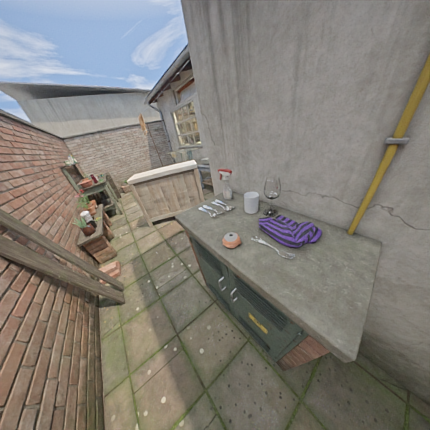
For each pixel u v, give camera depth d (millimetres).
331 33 315
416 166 311
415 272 397
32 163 1393
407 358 516
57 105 3499
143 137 4362
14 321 554
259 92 541
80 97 3739
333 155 453
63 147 2914
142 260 1733
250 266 467
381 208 408
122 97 4384
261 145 663
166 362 852
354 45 297
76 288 1091
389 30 249
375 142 354
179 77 2848
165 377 786
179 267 1560
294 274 411
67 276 897
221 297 986
